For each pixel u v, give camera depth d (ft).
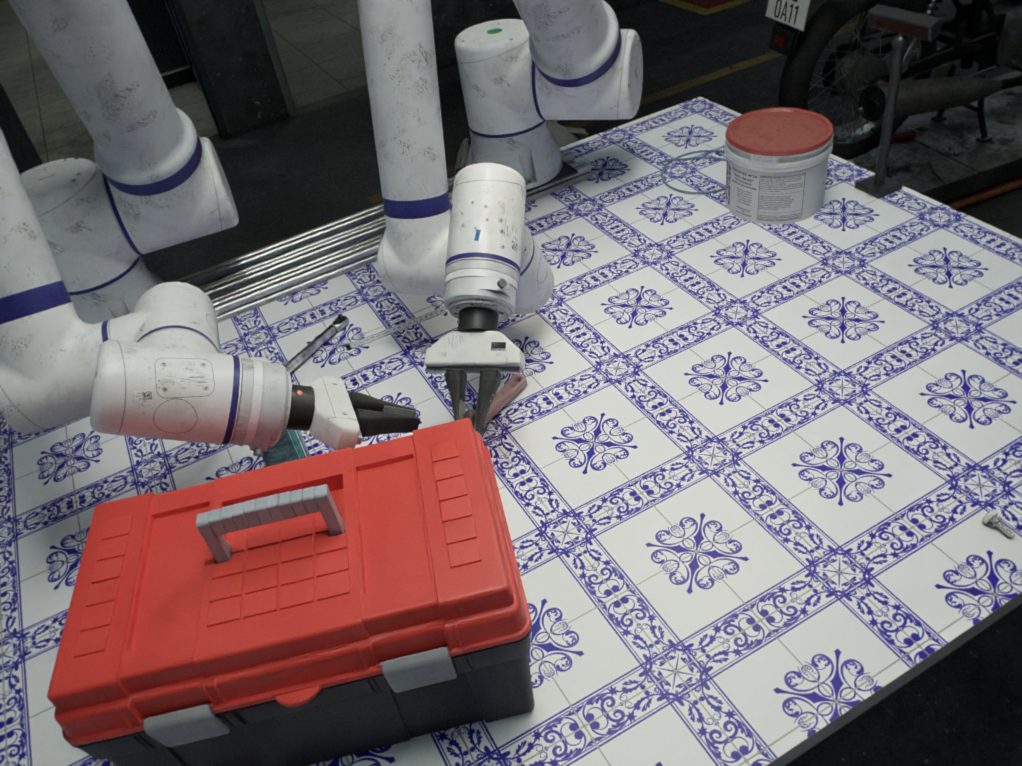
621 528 3.341
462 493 2.607
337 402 3.121
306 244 5.416
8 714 3.076
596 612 3.061
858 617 2.888
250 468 3.926
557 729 2.741
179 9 13.335
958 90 8.789
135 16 16.480
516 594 2.399
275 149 14.109
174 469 3.998
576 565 3.235
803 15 8.177
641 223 5.105
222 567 2.520
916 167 9.684
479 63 4.935
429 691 2.590
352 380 4.328
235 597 2.434
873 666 2.744
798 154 4.585
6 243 2.904
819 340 4.038
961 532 3.089
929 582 2.950
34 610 3.447
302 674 2.354
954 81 8.795
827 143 4.625
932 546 3.062
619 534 3.319
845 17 8.496
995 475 3.265
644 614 3.025
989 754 5.104
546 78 4.730
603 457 3.653
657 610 3.030
